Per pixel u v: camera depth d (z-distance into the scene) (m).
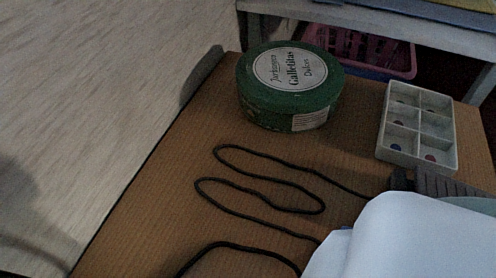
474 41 0.476
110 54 0.298
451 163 0.379
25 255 0.248
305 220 0.350
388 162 0.404
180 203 0.368
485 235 0.053
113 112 0.328
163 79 0.412
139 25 0.329
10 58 0.196
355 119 0.461
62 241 0.291
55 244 0.282
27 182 0.236
